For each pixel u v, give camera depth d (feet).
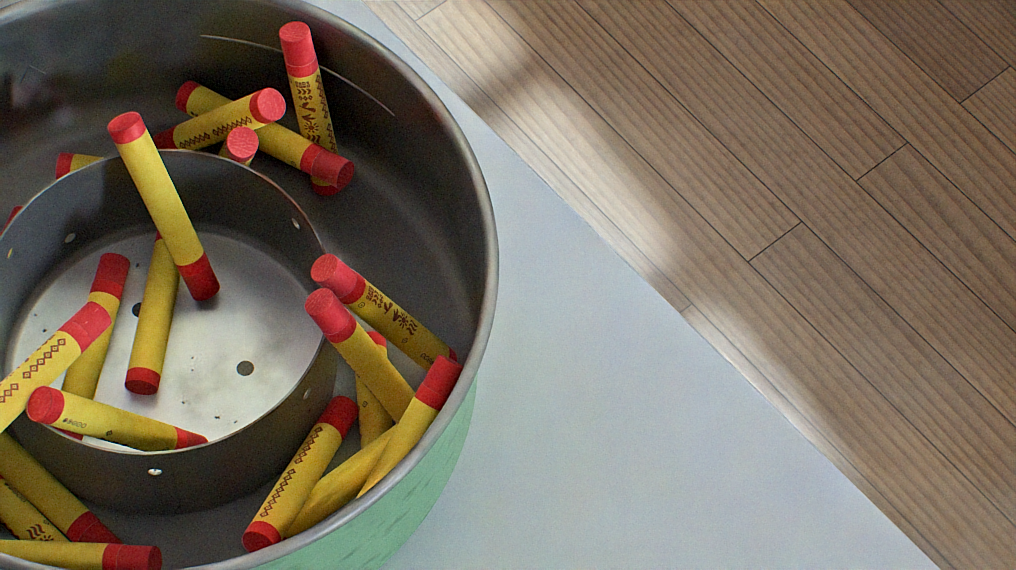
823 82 6.195
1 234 2.937
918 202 6.024
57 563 2.846
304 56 3.011
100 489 2.910
